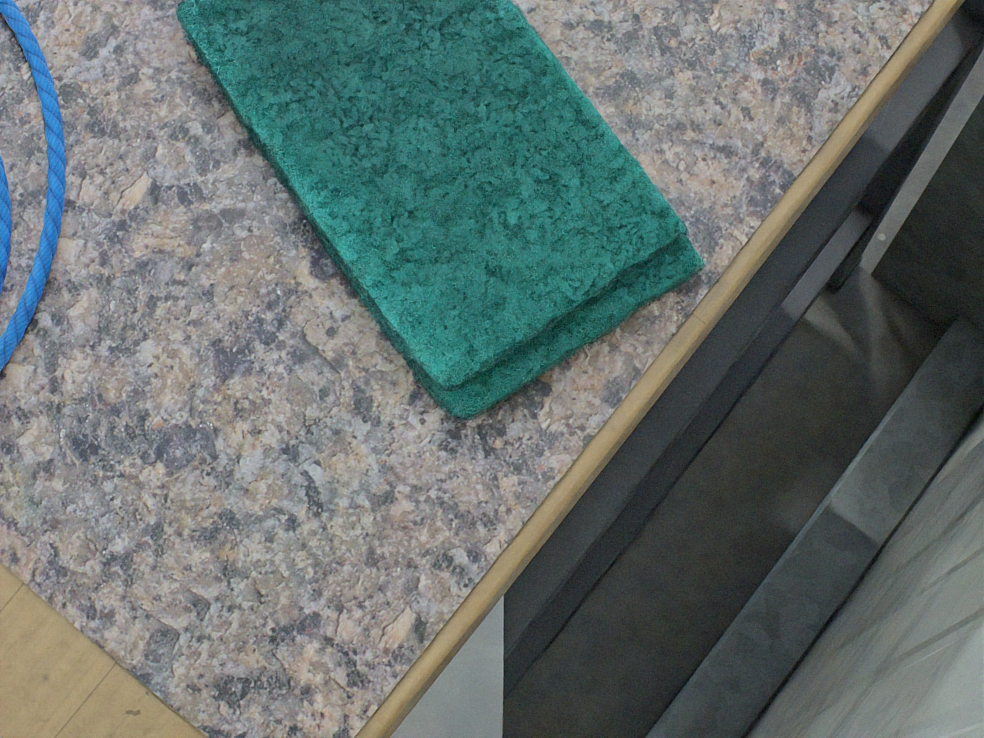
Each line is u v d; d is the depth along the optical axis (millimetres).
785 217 654
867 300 1552
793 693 1286
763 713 1405
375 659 608
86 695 604
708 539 1494
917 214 1411
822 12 675
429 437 629
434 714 958
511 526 621
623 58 668
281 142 639
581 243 630
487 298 623
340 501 622
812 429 1520
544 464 627
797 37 672
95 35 669
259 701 603
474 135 640
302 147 639
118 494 622
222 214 650
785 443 1517
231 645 608
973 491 1099
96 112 660
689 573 1486
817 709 1076
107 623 610
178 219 649
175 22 670
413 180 636
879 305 1551
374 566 616
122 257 645
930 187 1361
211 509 621
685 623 1475
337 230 630
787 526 1498
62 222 648
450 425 630
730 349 1016
